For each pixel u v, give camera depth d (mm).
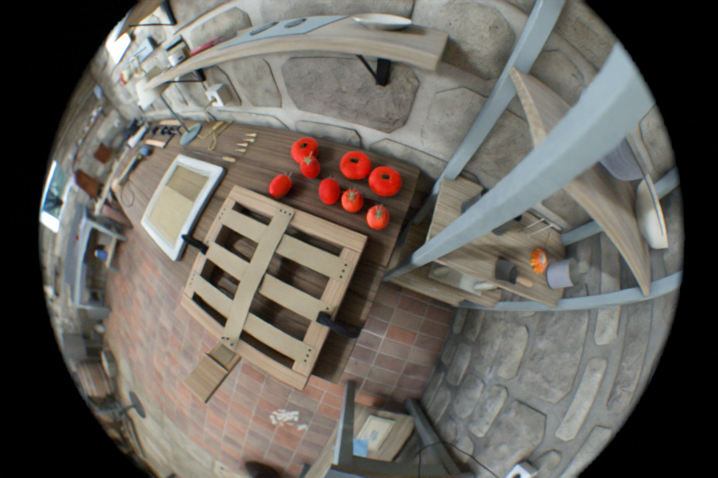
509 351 591
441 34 183
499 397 481
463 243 312
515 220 432
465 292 818
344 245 456
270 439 884
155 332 1072
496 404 469
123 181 604
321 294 468
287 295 415
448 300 1185
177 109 675
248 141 625
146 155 630
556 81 152
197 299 423
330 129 591
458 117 375
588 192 94
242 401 993
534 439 187
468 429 501
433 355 1175
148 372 880
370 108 457
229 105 583
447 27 189
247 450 792
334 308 412
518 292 432
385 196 554
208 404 927
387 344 1204
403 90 368
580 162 80
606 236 284
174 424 698
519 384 436
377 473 301
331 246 507
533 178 128
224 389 1009
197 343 1113
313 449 885
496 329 761
